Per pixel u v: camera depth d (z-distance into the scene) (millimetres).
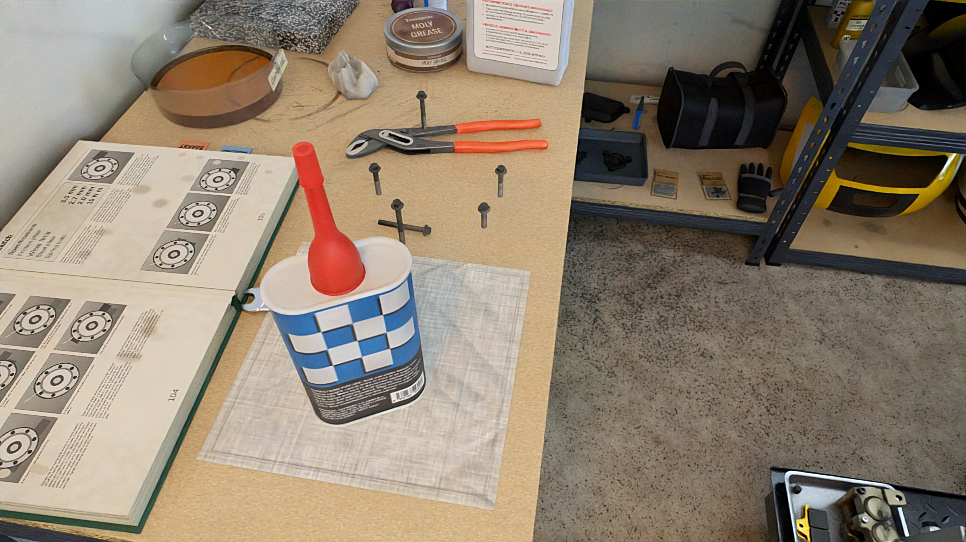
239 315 603
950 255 1782
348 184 729
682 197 1756
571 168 750
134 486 474
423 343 585
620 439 1485
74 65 752
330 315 417
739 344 1663
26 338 561
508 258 656
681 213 1738
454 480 500
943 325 1709
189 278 608
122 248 632
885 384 1588
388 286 417
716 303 1752
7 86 667
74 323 572
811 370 1613
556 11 778
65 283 603
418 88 857
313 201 365
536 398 550
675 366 1618
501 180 652
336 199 712
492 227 685
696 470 1437
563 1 766
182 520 479
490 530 476
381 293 419
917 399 1561
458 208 704
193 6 966
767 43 1936
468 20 822
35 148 712
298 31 891
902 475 1433
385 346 466
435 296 621
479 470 506
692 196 1759
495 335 591
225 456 512
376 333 450
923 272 1773
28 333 564
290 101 835
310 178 351
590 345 1658
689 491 1405
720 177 1810
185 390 528
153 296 593
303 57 905
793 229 1726
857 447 1477
